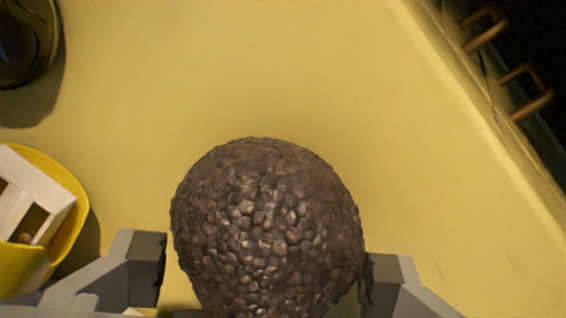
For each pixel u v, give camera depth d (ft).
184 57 0.659
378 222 0.680
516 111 1.454
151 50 0.665
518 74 1.762
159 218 0.744
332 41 0.617
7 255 0.620
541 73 1.574
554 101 3.443
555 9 3.268
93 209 0.761
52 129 0.731
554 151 2.704
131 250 0.561
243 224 0.516
